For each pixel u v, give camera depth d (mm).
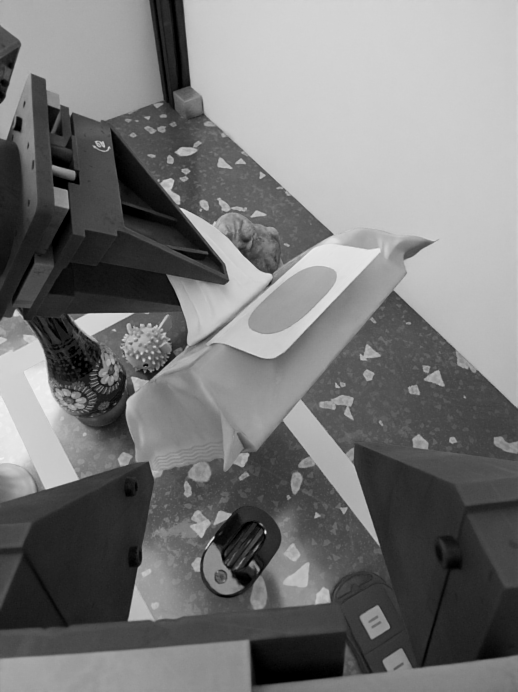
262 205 692
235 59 649
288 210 689
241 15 588
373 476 145
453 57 383
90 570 105
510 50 343
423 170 472
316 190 647
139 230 228
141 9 693
